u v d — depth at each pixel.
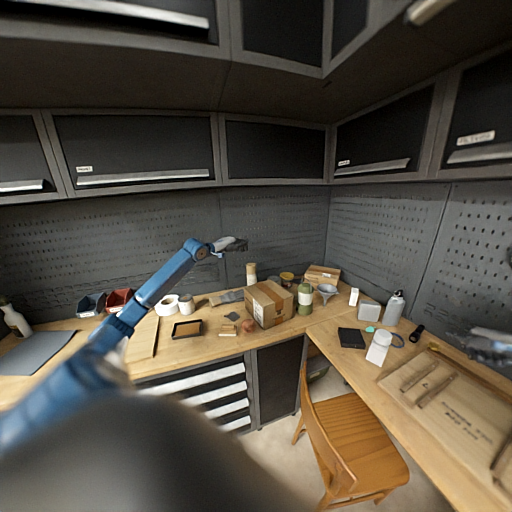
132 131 0.645
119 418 0.090
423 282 0.761
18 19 0.282
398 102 0.577
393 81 0.514
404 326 0.814
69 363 0.183
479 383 0.496
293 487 0.090
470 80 0.402
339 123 0.844
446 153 0.485
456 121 0.447
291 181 0.939
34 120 0.532
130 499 0.058
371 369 0.622
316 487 0.870
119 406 0.099
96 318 0.967
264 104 0.680
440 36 0.342
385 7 0.314
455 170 0.473
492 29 0.314
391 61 0.428
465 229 0.641
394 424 0.451
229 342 0.798
